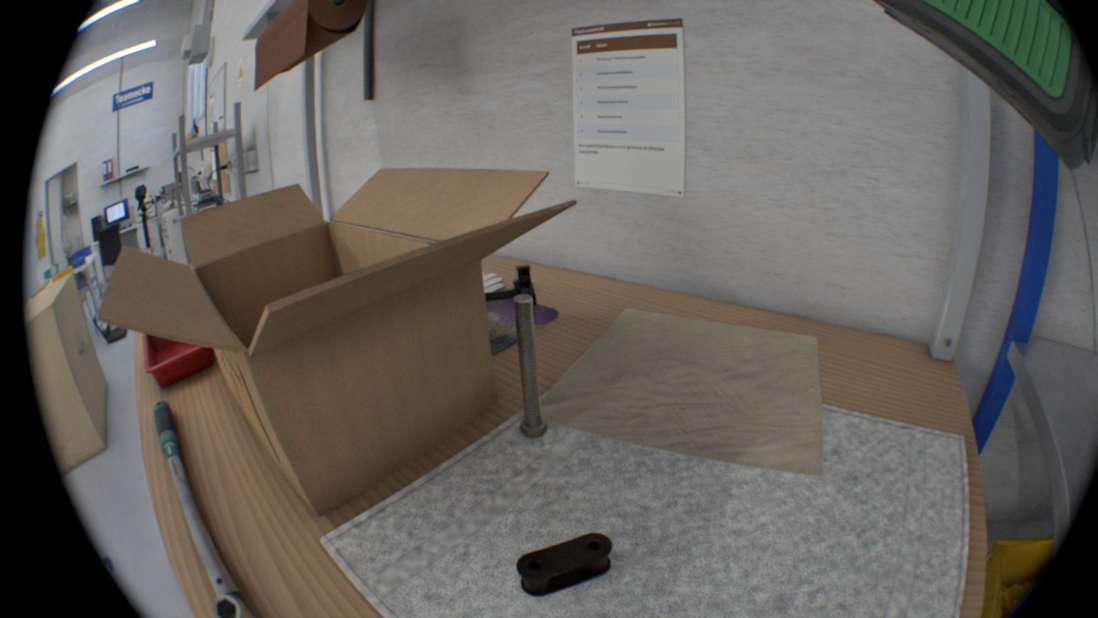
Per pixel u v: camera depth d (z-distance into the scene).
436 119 0.978
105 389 1.412
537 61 0.782
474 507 0.312
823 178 0.572
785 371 0.488
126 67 2.939
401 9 0.946
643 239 0.777
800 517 0.277
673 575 0.246
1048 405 0.232
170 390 0.399
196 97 3.917
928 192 0.477
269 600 0.183
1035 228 0.327
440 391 0.387
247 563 0.208
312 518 0.277
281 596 0.192
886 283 0.554
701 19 0.594
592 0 0.680
